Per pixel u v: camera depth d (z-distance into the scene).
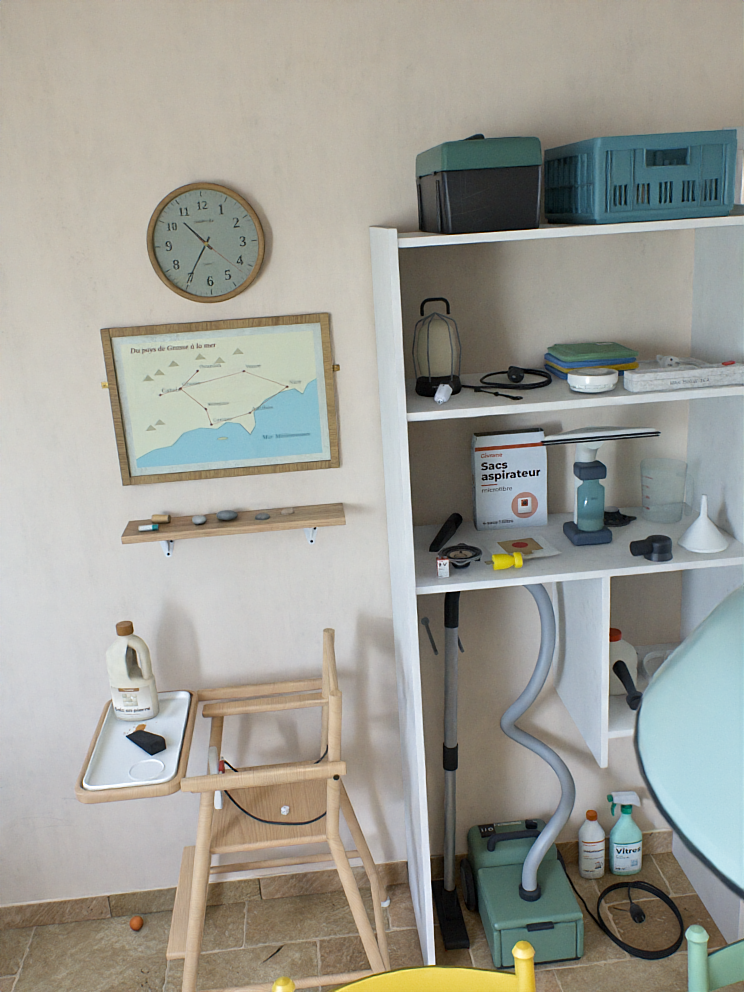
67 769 2.624
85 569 2.464
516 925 2.401
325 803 2.309
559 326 2.400
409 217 2.289
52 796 2.644
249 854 2.759
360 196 2.264
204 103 2.173
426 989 1.372
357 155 2.237
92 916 2.755
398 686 2.581
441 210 1.922
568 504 2.542
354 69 2.183
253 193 2.239
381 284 2.089
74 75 2.130
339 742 2.110
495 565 2.149
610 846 2.793
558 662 2.597
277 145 2.214
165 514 2.442
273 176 2.232
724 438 2.284
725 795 0.461
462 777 2.754
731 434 2.245
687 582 2.586
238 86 2.169
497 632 2.631
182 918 2.311
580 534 2.271
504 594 2.599
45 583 2.465
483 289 2.355
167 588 2.501
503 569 2.169
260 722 2.640
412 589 2.087
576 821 2.836
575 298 2.384
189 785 2.063
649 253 2.369
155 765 2.151
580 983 2.427
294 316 2.310
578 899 2.719
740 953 1.386
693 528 2.223
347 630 2.585
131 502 2.425
